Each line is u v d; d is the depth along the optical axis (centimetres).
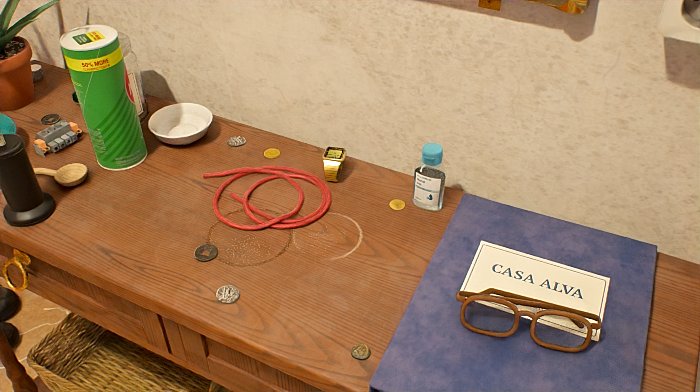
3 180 72.7
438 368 58.2
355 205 79.3
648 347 62.7
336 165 80.9
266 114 93.1
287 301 67.2
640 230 74.9
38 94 100.0
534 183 78.1
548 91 70.2
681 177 68.7
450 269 67.8
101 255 72.5
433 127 80.4
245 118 95.7
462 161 81.3
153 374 128.4
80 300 82.2
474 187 82.8
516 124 74.5
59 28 104.2
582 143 71.9
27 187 74.4
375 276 70.0
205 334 66.3
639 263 68.6
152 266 71.1
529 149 75.6
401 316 65.7
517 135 75.3
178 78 97.6
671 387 59.2
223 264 71.4
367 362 61.3
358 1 74.9
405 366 58.4
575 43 65.7
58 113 95.7
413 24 73.3
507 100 73.2
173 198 80.3
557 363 58.6
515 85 71.7
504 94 73.0
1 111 96.1
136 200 80.0
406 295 67.9
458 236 71.8
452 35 71.7
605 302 64.3
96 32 77.1
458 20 70.4
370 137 86.3
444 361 58.8
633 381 57.2
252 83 90.8
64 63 109.1
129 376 127.7
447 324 62.1
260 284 69.1
